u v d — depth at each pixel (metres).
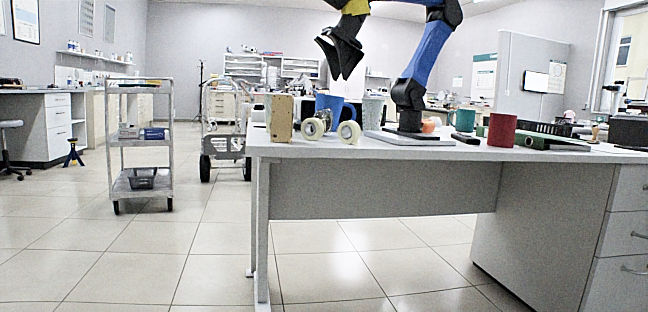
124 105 5.391
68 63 4.374
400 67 9.222
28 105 2.961
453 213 1.508
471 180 1.492
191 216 2.230
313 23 8.599
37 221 1.884
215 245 1.833
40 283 1.275
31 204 2.151
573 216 1.103
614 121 1.530
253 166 1.454
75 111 3.881
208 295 1.356
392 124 1.433
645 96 3.972
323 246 1.911
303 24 8.561
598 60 4.480
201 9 8.047
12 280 1.273
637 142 1.356
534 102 5.070
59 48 4.101
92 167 3.338
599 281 1.020
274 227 2.149
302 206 1.373
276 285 1.479
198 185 2.969
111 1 5.637
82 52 4.510
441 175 1.458
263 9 8.315
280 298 1.379
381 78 9.190
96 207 2.224
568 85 5.062
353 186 1.394
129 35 6.769
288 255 1.778
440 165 1.447
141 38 7.593
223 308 1.277
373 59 9.051
